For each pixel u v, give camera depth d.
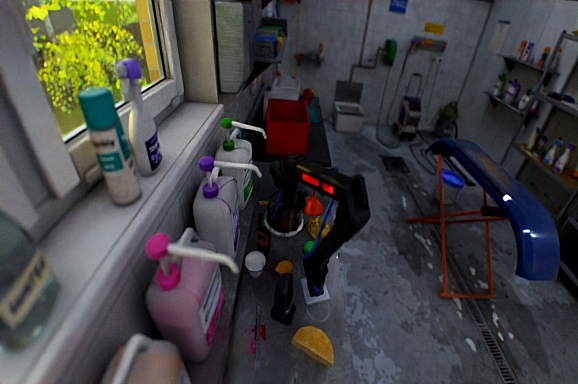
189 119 0.901
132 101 0.547
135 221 0.494
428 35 3.885
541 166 2.427
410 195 3.006
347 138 4.114
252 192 1.177
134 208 0.523
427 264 2.191
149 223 0.523
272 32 1.653
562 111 2.503
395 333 1.697
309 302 0.816
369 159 3.620
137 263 0.528
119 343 0.473
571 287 2.074
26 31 0.323
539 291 2.029
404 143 4.175
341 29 3.909
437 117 4.581
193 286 0.517
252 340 0.720
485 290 2.014
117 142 0.461
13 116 0.367
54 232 0.451
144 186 0.583
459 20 3.744
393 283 2.015
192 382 0.528
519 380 1.479
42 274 0.323
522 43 2.935
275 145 1.540
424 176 3.387
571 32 2.384
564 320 1.815
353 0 3.696
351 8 3.752
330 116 4.636
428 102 4.445
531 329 1.754
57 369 0.299
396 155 3.800
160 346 0.429
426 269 2.149
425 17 3.757
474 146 2.070
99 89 0.436
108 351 0.440
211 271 0.586
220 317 0.697
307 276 0.798
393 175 3.333
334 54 4.106
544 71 2.409
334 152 3.691
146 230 0.512
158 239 0.448
